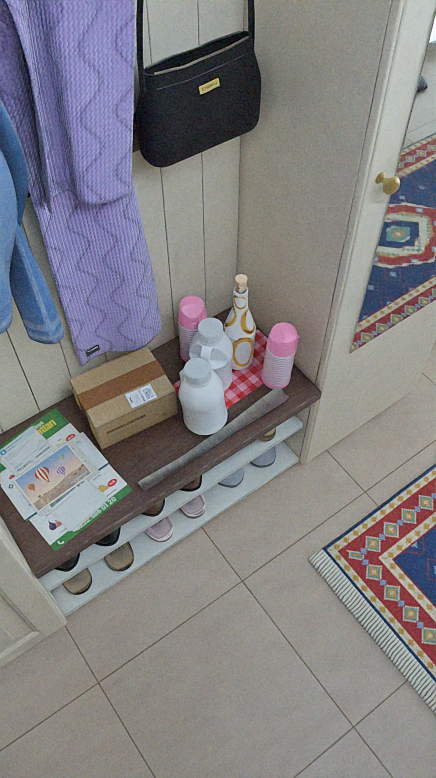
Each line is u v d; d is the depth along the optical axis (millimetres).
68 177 1076
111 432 1470
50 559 1356
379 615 1734
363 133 1036
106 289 1326
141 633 1721
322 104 1082
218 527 1891
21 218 1110
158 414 1515
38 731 1583
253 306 1678
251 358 1616
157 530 1766
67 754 1554
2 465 1483
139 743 1568
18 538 1382
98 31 879
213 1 1075
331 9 958
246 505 1931
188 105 1074
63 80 908
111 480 1460
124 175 1079
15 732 1582
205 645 1702
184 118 1082
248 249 1549
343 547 1845
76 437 1522
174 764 1541
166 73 1023
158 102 1044
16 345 1362
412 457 2018
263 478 1883
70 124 965
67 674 1661
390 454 2024
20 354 1388
